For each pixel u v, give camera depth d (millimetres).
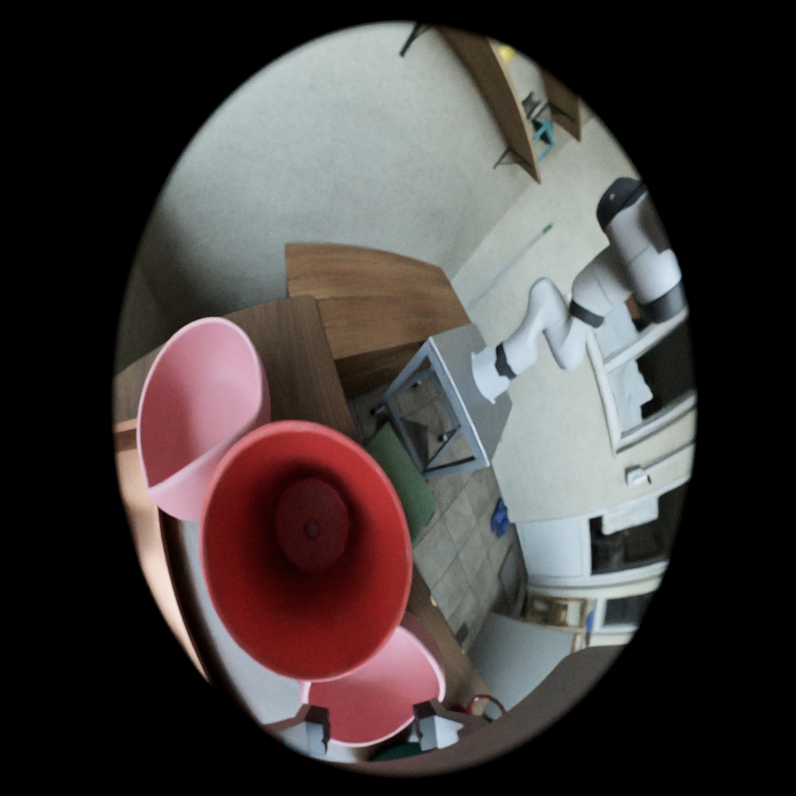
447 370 515
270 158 213
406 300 723
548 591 1017
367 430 940
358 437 178
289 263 456
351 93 168
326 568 112
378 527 97
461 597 871
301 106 141
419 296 793
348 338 502
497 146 407
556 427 943
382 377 913
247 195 249
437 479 1087
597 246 438
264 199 301
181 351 61
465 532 1069
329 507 133
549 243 686
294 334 169
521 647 523
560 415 907
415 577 156
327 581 98
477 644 744
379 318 599
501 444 1359
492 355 544
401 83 173
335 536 127
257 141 147
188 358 70
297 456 89
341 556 122
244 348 103
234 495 52
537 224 699
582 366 724
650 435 336
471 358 628
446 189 607
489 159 474
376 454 491
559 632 415
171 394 57
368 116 249
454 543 994
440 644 133
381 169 437
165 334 233
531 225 733
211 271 318
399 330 634
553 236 648
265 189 278
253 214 311
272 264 514
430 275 951
